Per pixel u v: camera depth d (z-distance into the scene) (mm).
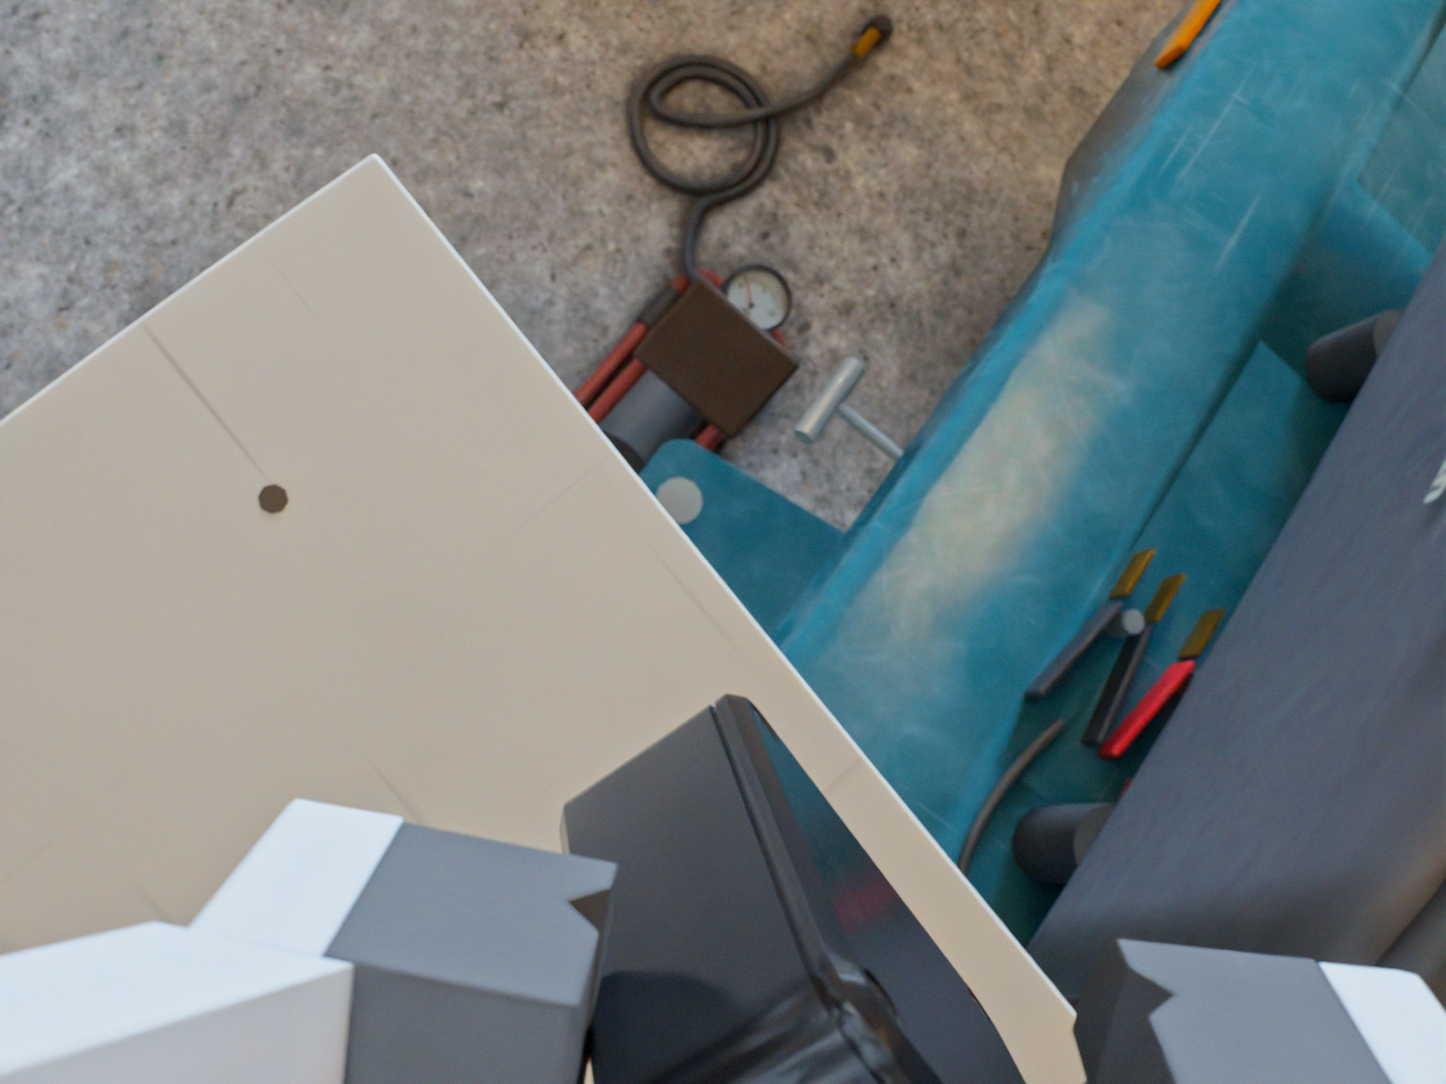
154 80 1306
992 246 1503
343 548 272
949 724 733
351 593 271
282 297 275
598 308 1387
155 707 259
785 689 290
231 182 1313
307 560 270
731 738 91
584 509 284
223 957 57
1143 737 756
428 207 1358
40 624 255
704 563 289
